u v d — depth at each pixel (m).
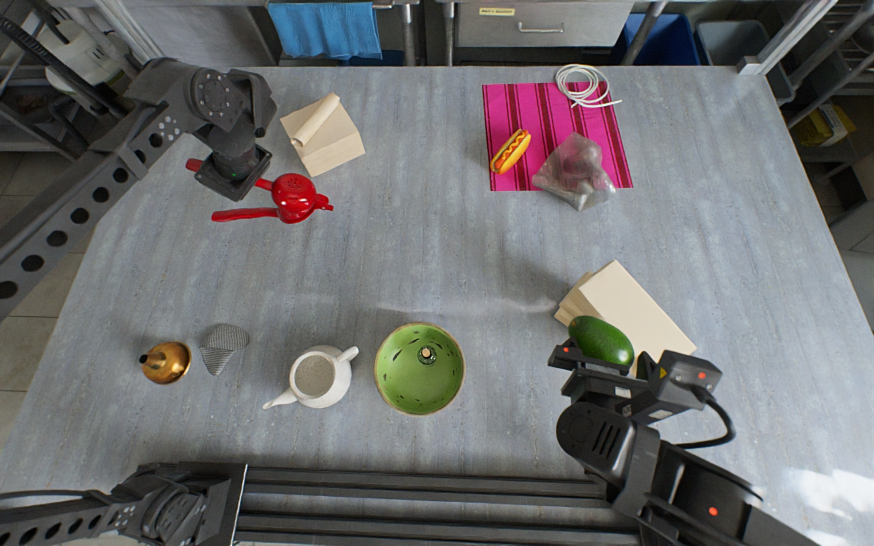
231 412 0.772
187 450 0.748
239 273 0.890
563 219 0.920
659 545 0.609
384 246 0.906
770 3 1.673
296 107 1.083
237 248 0.916
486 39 1.212
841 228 1.001
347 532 0.660
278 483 0.692
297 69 1.141
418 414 0.694
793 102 1.779
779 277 0.847
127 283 0.889
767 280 0.846
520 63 1.826
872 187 1.643
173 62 0.410
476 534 0.647
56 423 0.774
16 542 0.353
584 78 1.093
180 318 0.852
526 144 0.965
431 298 0.853
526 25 1.163
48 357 0.827
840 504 0.682
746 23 1.463
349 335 0.826
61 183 0.332
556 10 1.116
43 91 1.947
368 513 0.698
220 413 0.772
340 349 0.815
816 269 0.852
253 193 0.975
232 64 1.421
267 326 0.839
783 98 1.309
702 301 0.832
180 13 1.233
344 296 0.861
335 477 0.687
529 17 1.139
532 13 1.127
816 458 0.710
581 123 1.029
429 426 0.751
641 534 0.636
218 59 1.401
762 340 0.796
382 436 0.747
